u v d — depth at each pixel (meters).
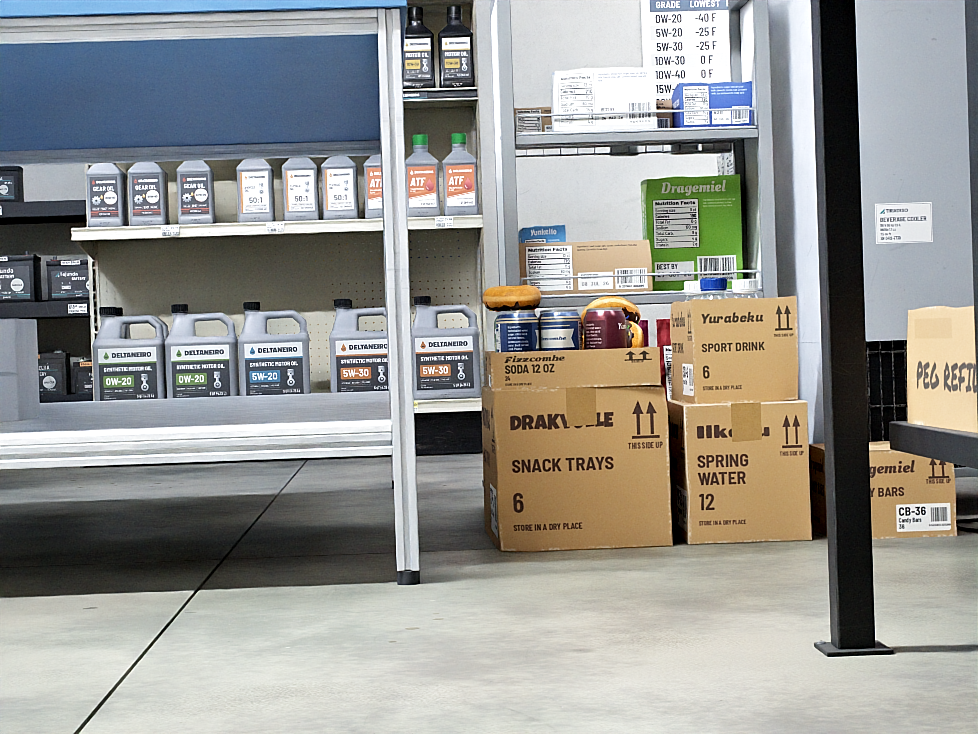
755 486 3.225
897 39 3.511
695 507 3.227
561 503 3.204
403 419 2.827
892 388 3.531
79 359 8.653
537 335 3.229
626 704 1.861
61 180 8.640
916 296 3.519
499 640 2.281
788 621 2.351
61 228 8.643
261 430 2.810
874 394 3.530
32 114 3.924
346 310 6.006
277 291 6.380
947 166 3.518
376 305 6.393
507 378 3.200
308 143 4.648
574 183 8.725
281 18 2.804
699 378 3.252
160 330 5.990
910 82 3.513
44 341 8.647
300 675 2.087
